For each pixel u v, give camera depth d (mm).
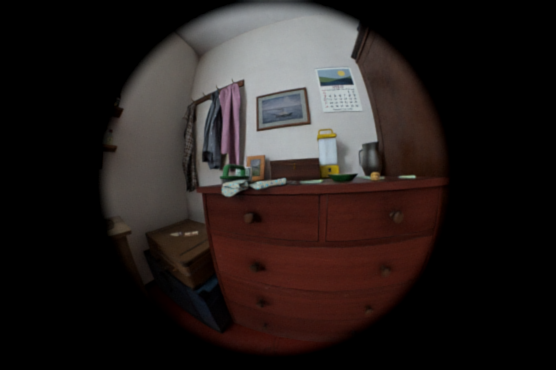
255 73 854
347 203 279
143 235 623
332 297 286
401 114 371
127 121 512
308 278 310
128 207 544
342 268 281
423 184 198
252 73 862
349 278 274
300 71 750
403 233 229
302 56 737
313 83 730
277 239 334
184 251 469
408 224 224
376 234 255
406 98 311
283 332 341
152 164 765
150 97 656
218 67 974
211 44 955
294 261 321
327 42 666
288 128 795
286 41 764
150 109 684
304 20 694
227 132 829
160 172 842
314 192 287
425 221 204
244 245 367
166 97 812
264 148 847
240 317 404
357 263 269
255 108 859
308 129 758
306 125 760
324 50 682
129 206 553
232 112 872
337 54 656
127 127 521
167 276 449
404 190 231
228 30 816
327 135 578
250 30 864
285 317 334
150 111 688
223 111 881
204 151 884
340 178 340
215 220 397
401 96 336
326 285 293
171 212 925
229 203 376
